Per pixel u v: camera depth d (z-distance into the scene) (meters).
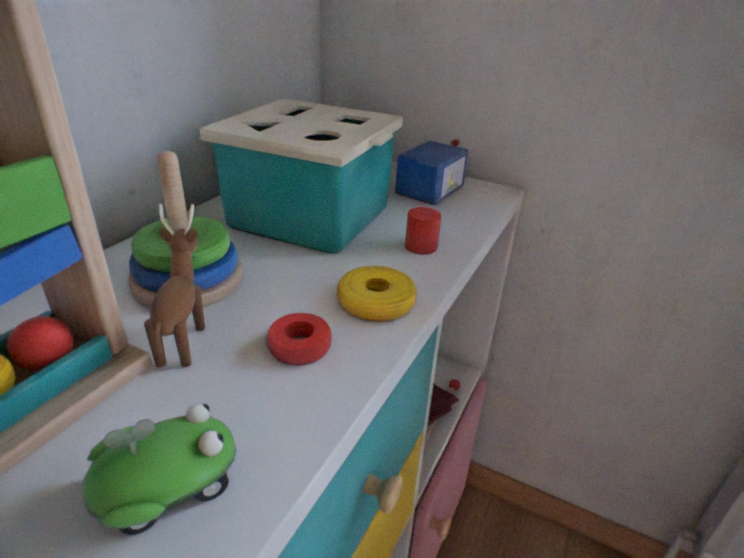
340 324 0.476
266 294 0.514
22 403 0.343
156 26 0.584
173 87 0.629
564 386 0.965
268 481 0.330
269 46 0.765
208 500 0.314
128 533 0.290
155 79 0.602
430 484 0.771
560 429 1.015
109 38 0.538
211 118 0.700
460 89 0.803
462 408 0.883
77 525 0.299
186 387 0.398
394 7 0.792
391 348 0.449
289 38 0.801
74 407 0.359
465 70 0.786
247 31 0.715
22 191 0.305
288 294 0.515
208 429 0.311
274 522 0.306
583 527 1.087
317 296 0.515
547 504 1.113
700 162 0.697
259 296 0.510
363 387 0.407
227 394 0.394
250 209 0.601
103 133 0.562
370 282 0.514
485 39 0.753
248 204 0.599
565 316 0.897
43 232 0.330
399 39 0.811
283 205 0.578
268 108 0.655
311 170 0.538
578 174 0.778
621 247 0.798
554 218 0.827
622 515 1.042
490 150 0.825
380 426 0.444
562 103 0.744
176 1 0.598
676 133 0.695
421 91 0.833
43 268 0.331
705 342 0.805
